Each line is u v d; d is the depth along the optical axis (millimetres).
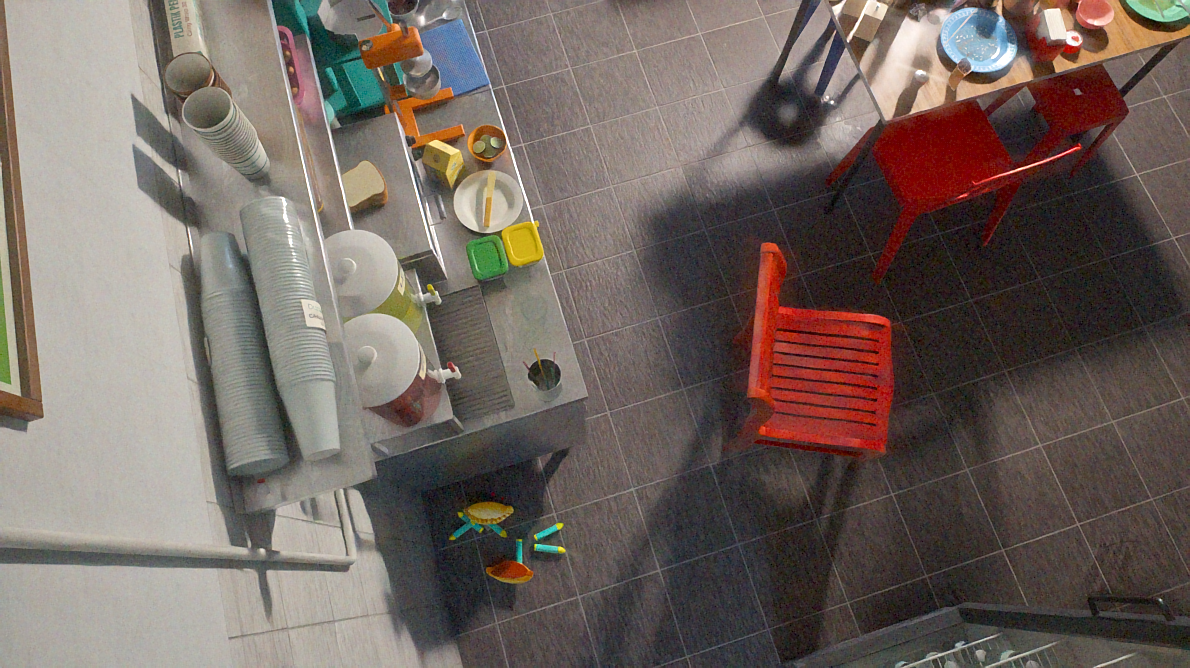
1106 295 3135
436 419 1926
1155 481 2914
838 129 3370
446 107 2407
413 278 2037
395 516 2413
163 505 1074
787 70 3463
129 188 1256
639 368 3063
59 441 889
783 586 2817
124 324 1114
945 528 2871
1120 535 2857
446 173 2228
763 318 2176
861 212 3253
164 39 1603
